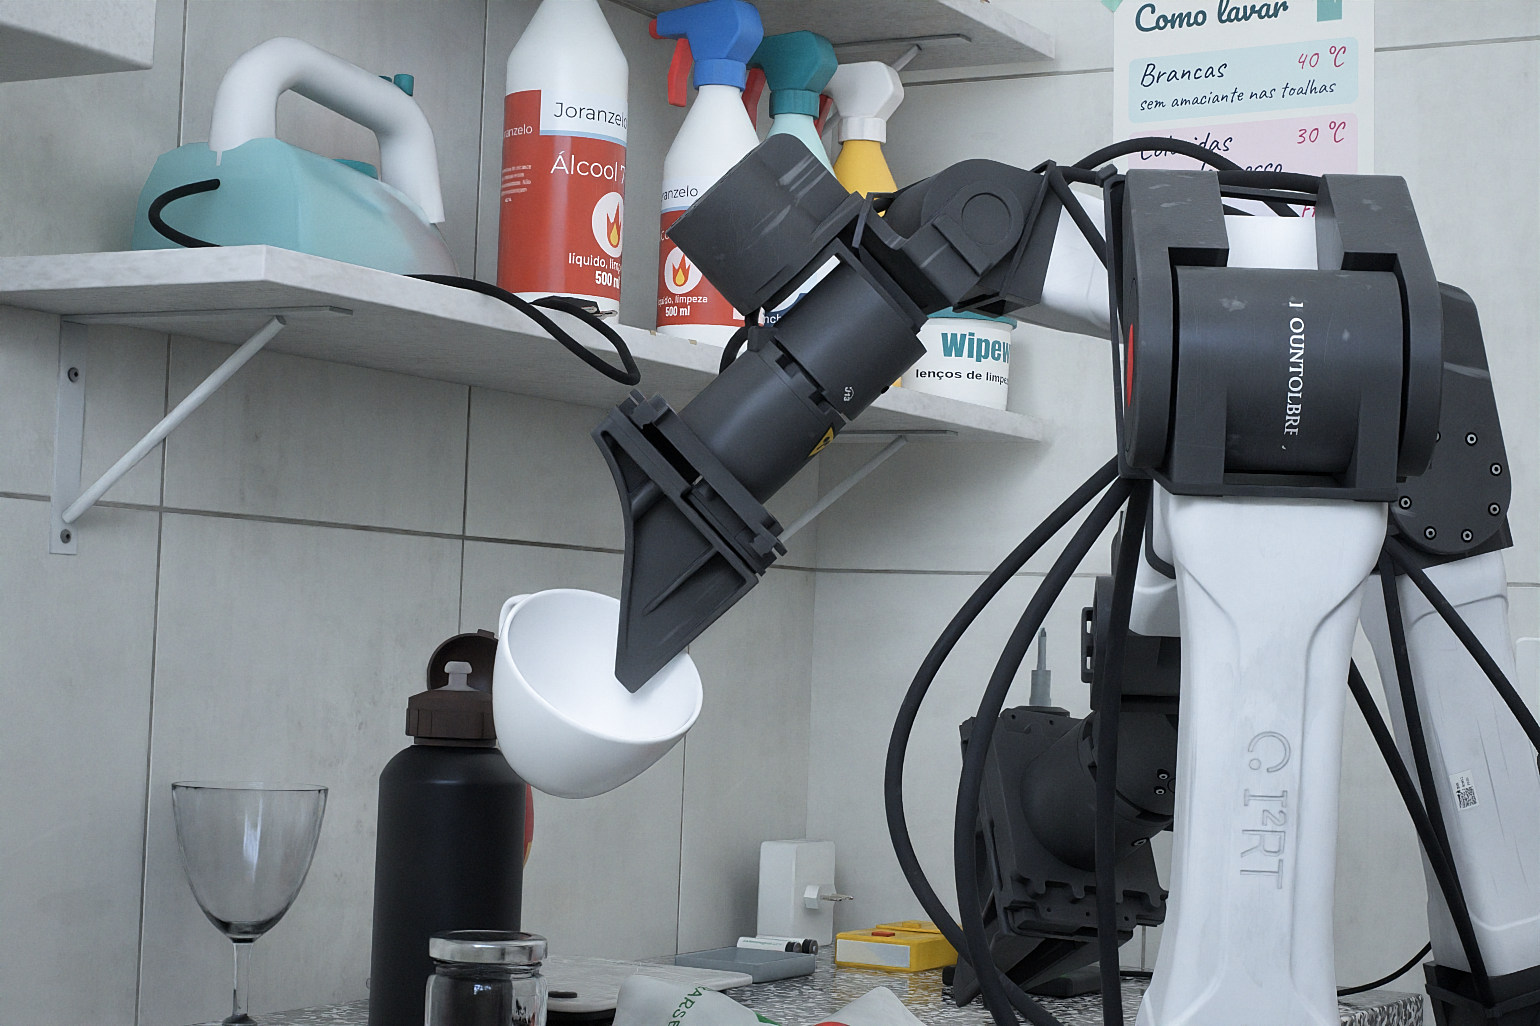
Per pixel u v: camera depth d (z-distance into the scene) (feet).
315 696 5.736
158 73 5.309
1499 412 6.717
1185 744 2.864
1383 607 4.365
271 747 5.616
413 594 6.024
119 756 5.233
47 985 5.074
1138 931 7.085
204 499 5.434
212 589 5.456
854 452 7.567
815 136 6.498
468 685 4.797
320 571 5.747
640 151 6.807
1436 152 6.832
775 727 7.418
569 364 5.636
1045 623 7.262
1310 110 6.992
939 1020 5.882
